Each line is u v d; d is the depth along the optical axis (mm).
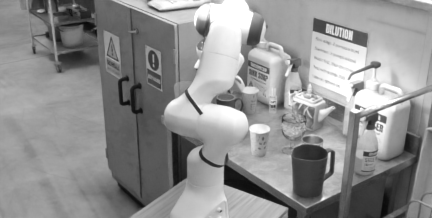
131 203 3377
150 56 2701
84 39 5801
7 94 4900
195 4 2720
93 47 5582
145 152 3007
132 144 3113
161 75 2660
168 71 2603
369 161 2005
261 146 2132
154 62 2683
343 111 2424
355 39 2290
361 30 2259
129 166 3219
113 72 3078
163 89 2682
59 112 4567
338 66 2399
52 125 4345
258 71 2590
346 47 2338
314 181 1866
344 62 2367
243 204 1835
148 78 2771
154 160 2944
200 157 1624
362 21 2244
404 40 2109
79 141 4106
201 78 1605
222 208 1710
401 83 2167
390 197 2210
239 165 2096
